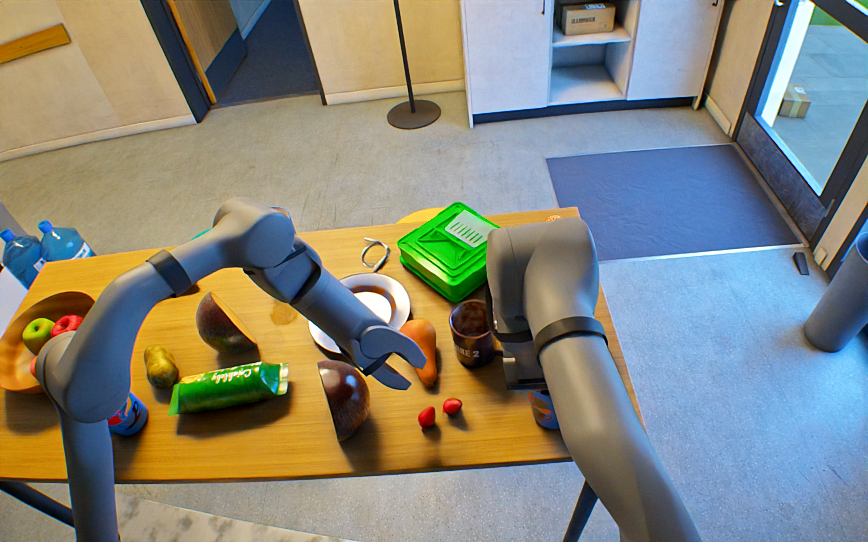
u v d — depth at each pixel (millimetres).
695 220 2465
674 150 2863
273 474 769
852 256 1634
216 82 3815
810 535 1476
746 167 2711
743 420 1766
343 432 736
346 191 2887
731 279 2202
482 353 828
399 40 3274
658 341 2027
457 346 829
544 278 313
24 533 1686
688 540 207
